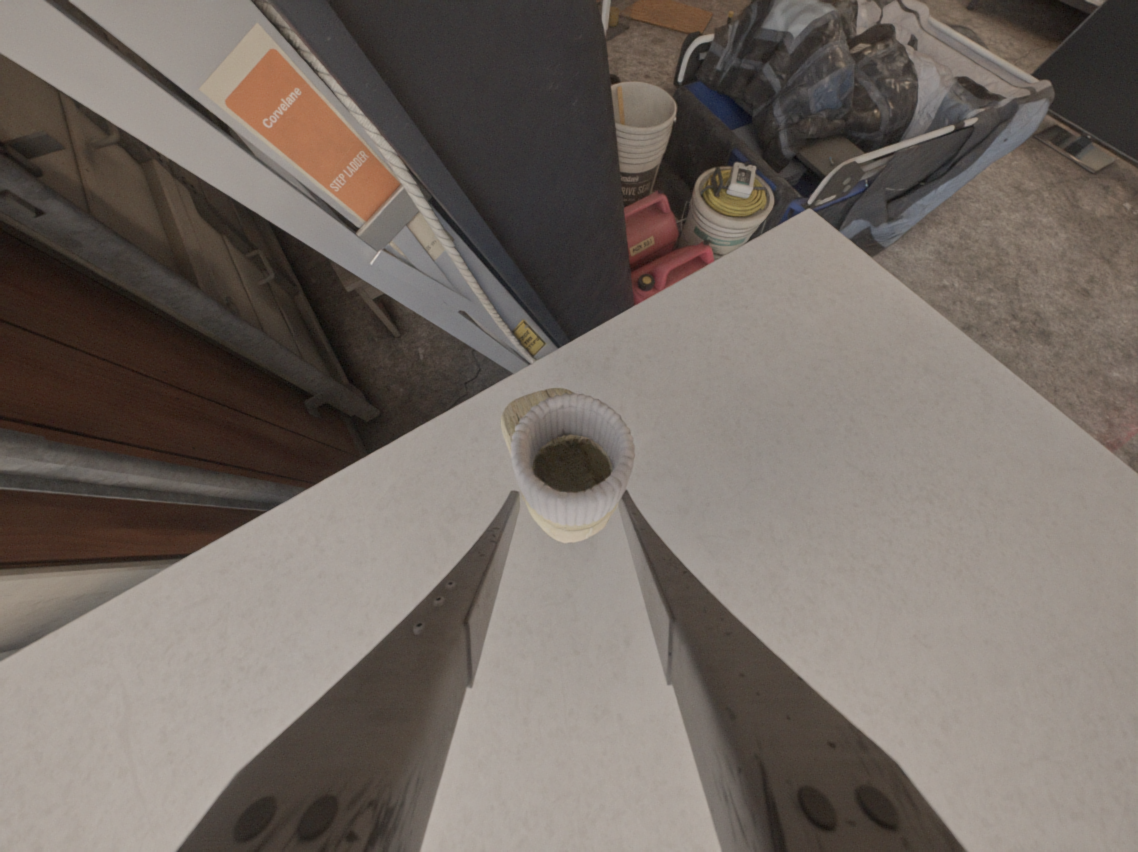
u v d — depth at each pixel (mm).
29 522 335
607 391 378
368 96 227
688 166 1702
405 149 264
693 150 1642
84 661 278
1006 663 293
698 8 2482
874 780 51
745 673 69
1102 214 1780
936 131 1307
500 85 318
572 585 307
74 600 388
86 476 348
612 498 137
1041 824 256
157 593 297
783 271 448
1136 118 1771
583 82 390
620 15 2405
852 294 436
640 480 343
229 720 267
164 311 688
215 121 1793
